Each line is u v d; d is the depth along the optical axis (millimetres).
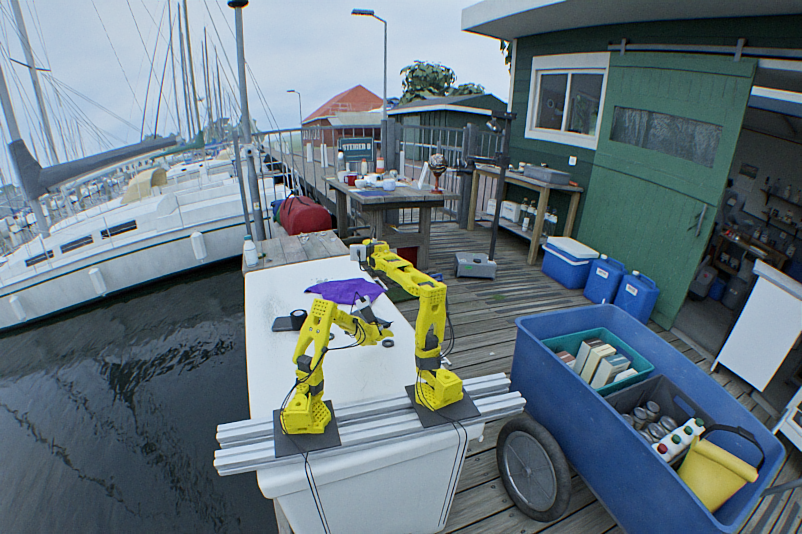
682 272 2076
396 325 1102
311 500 764
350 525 909
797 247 2688
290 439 650
